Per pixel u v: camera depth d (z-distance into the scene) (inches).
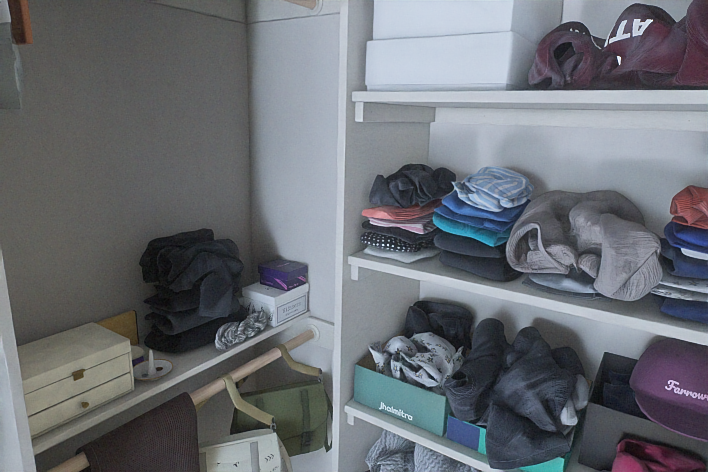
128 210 51.46
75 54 44.64
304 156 59.45
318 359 64.69
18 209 42.76
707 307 28.13
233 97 60.84
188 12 53.67
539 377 35.81
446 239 36.27
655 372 35.22
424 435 39.77
